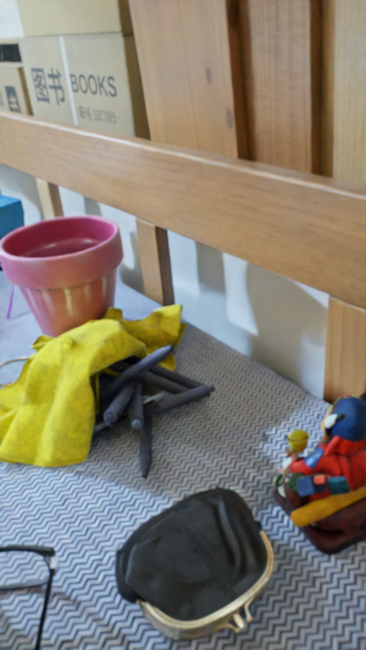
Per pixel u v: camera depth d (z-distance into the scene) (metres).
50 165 0.928
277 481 0.418
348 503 0.384
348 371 0.532
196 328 0.679
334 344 0.534
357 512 0.381
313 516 0.377
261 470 0.461
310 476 0.369
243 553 0.364
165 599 0.342
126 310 0.730
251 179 0.540
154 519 0.384
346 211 0.460
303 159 0.605
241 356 0.614
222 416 0.526
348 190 0.454
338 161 0.592
